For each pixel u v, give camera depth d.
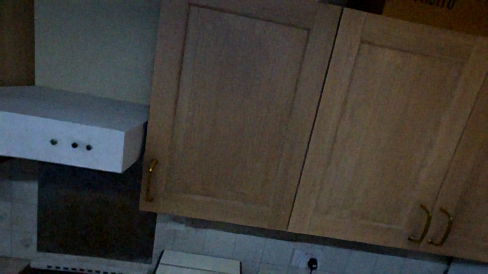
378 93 0.714
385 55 0.693
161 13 0.641
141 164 1.064
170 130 0.714
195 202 0.769
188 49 0.670
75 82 0.978
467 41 0.689
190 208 0.773
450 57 0.698
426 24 0.709
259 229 1.165
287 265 1.218
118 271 1.133
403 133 0.745
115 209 1.107
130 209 1.110
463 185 0.794
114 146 0.595
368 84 0.707
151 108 0.696
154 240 1.153
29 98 0.732
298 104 0.711
